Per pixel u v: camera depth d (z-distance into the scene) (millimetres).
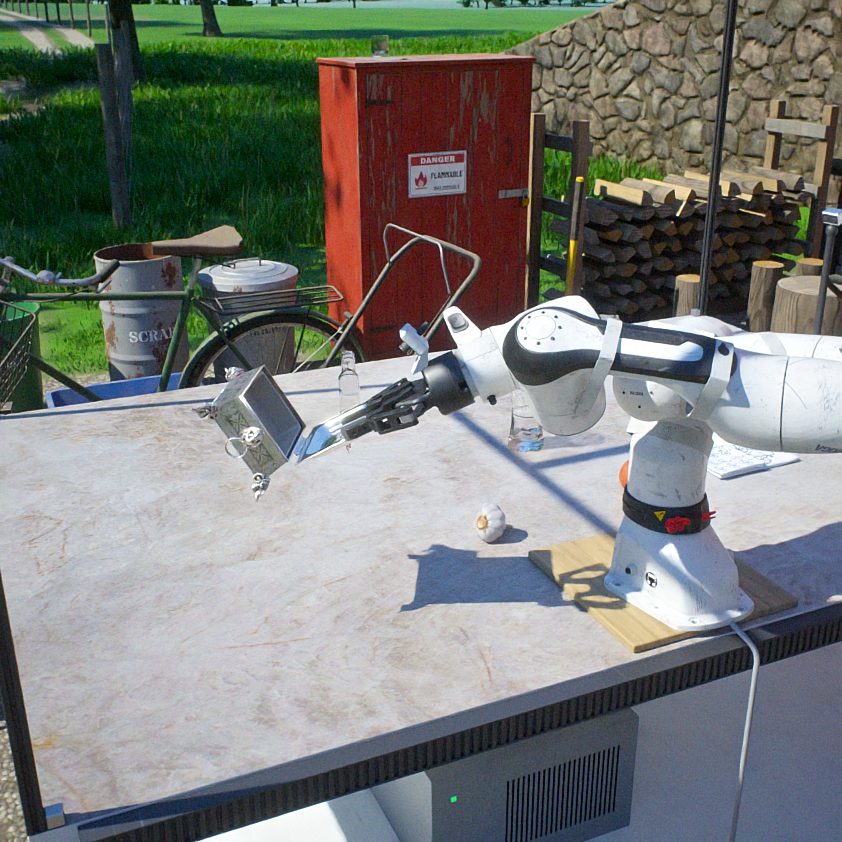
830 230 2353
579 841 1851
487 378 1290
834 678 2302
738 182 5683
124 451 2025
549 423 1253
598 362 1137
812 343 1287
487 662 1367
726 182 5528
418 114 4599
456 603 1502
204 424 2153
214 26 42264
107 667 1362
